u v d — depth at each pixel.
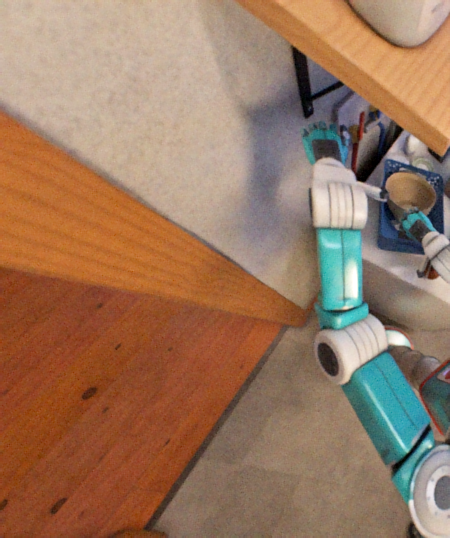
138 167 0.230
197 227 0.332
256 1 0.196
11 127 0.142
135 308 1.079
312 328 1.382
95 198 0.196
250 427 1.152
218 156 0.305
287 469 1.174
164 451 1.010
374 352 0.315
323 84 0.428
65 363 0.952
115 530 0.905
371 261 0.685
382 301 1.144
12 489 0.832
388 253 0.715
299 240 0.703
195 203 0.309
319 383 1.328
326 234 0.261
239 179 0.358
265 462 1.144
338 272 0.278
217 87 0.259
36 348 0.930
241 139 0.324
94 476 0.915
